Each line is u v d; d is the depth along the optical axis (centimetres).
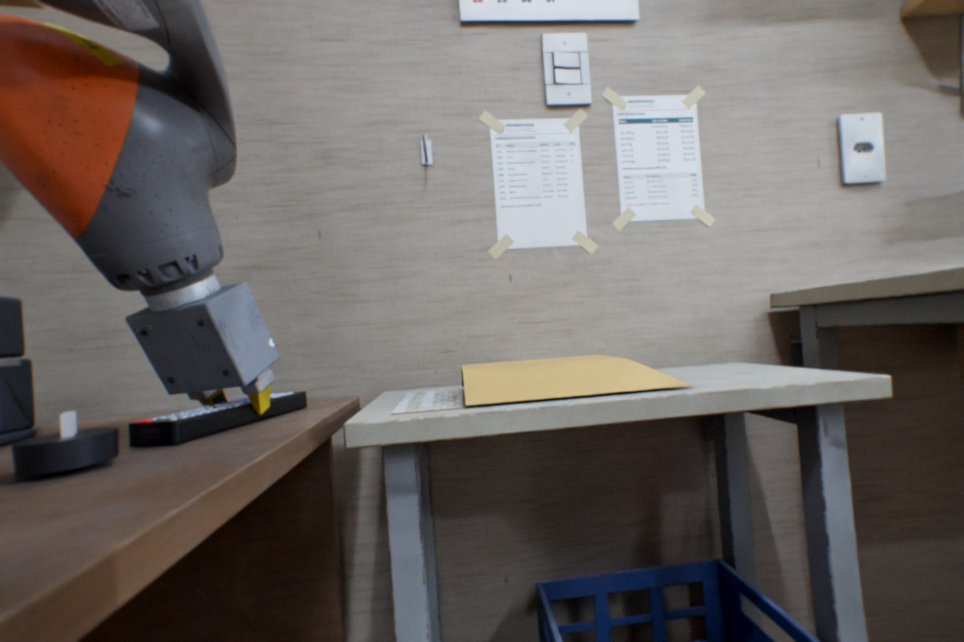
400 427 46.0
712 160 81.1
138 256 39.8
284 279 73.8
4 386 48.1
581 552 77.7
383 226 75.4
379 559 74.5
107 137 36.2
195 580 64.0
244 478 30.6
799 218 82.5
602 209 79.0
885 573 82.9
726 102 81.5
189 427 41.5
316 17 74.9
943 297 55.4
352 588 74.0
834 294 66.6
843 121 82.5
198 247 42.6
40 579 17.1
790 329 82.0
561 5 78.1
